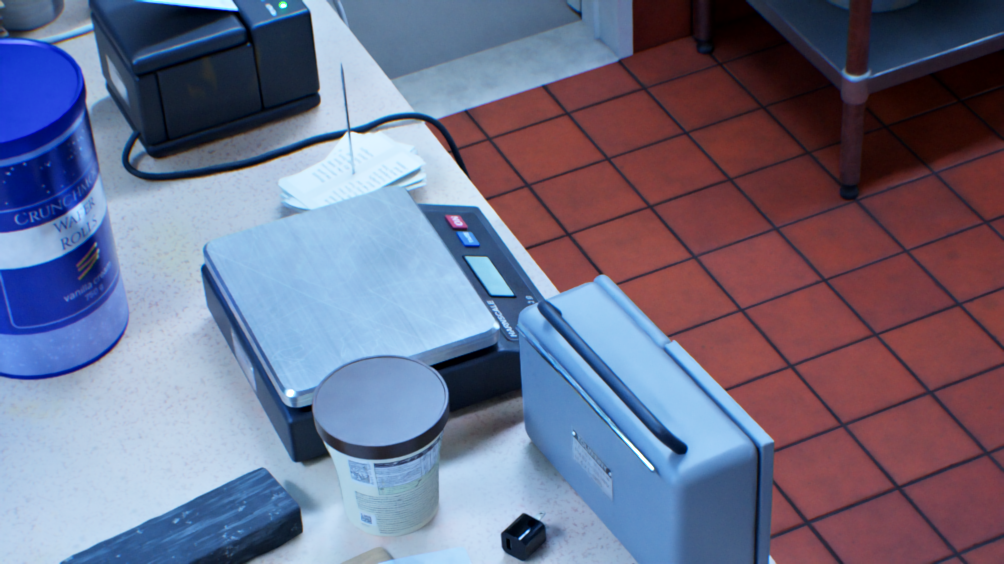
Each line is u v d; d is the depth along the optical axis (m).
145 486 2.052
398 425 1.913
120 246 2.295
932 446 3.722
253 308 2.084
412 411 1.924
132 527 2.016
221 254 2.141
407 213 2.169
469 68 4.530
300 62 2.387
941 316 3.944
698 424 1.850
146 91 2.329
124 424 2.111
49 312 2.111
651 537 1.887
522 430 2.076
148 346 2.186
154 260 2.277
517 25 4.635
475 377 2.067
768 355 3.898
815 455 3.722
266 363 2.034
